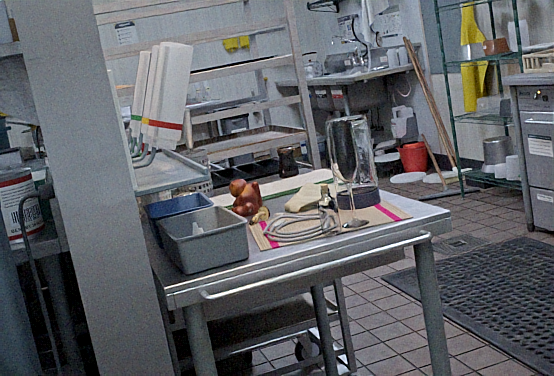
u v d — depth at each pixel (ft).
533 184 13.463
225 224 5.094
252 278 4.514
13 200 6.239
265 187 6.802
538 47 14.453
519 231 14.003
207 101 24.682
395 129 21.893
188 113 6.584
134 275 4.176
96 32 3.968
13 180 6.235
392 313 11.149
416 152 20.950
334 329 10.957
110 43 25.353
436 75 20.208
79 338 9.071
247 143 8.497
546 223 13.374
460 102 19.332
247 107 7.710
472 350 9.451
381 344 10.128
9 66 6.365
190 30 26.132
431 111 19.936
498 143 16.276
